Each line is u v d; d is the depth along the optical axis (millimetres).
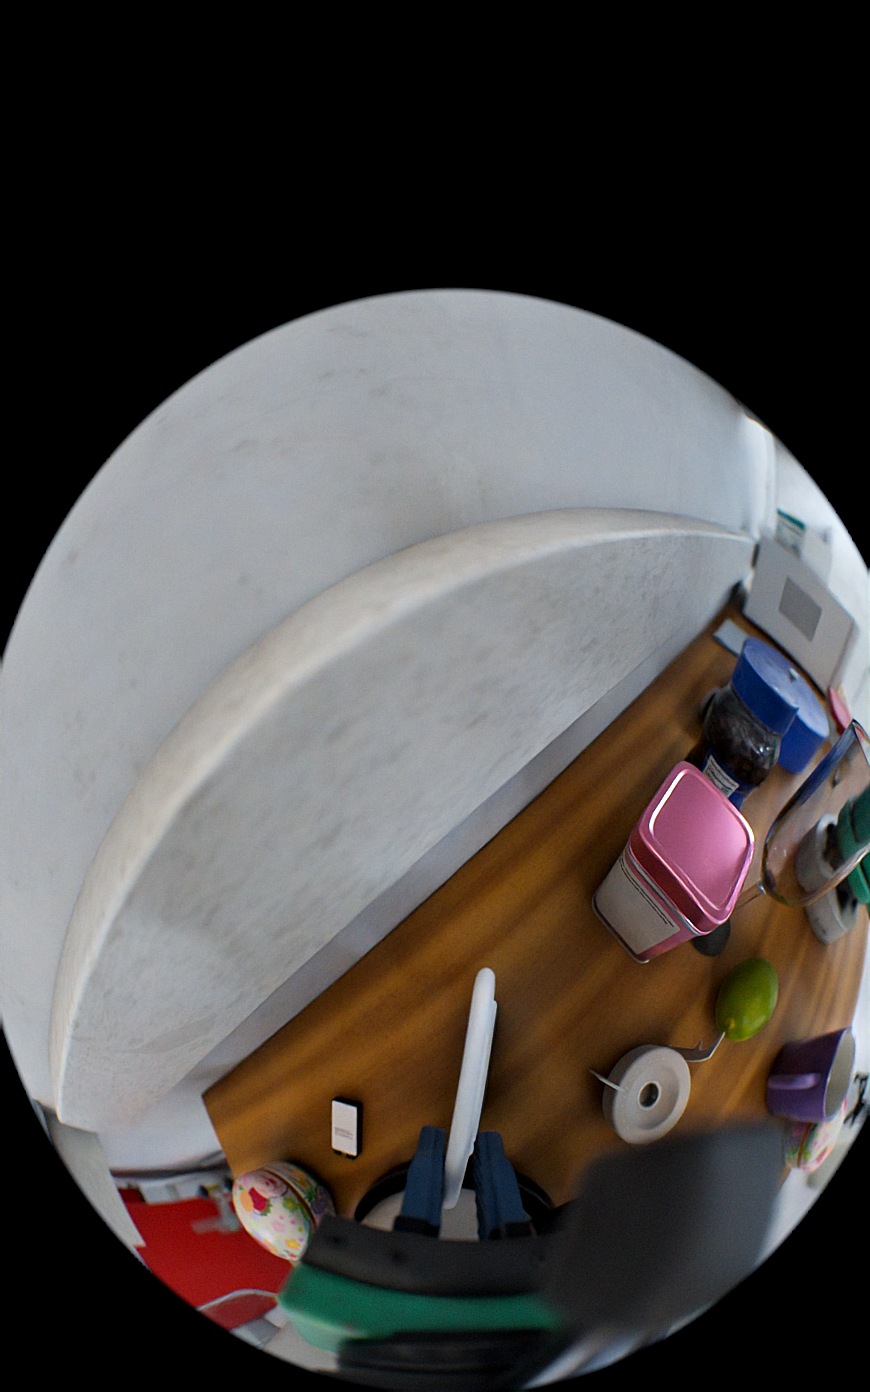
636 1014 197
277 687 53
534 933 244
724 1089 140
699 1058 125
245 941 85
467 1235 92
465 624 71
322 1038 233
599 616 102
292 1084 216
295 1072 221
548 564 71
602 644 117
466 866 281
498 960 240
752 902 201
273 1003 211
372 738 76
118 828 53
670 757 288
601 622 106
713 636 376
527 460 75
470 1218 107
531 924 248
